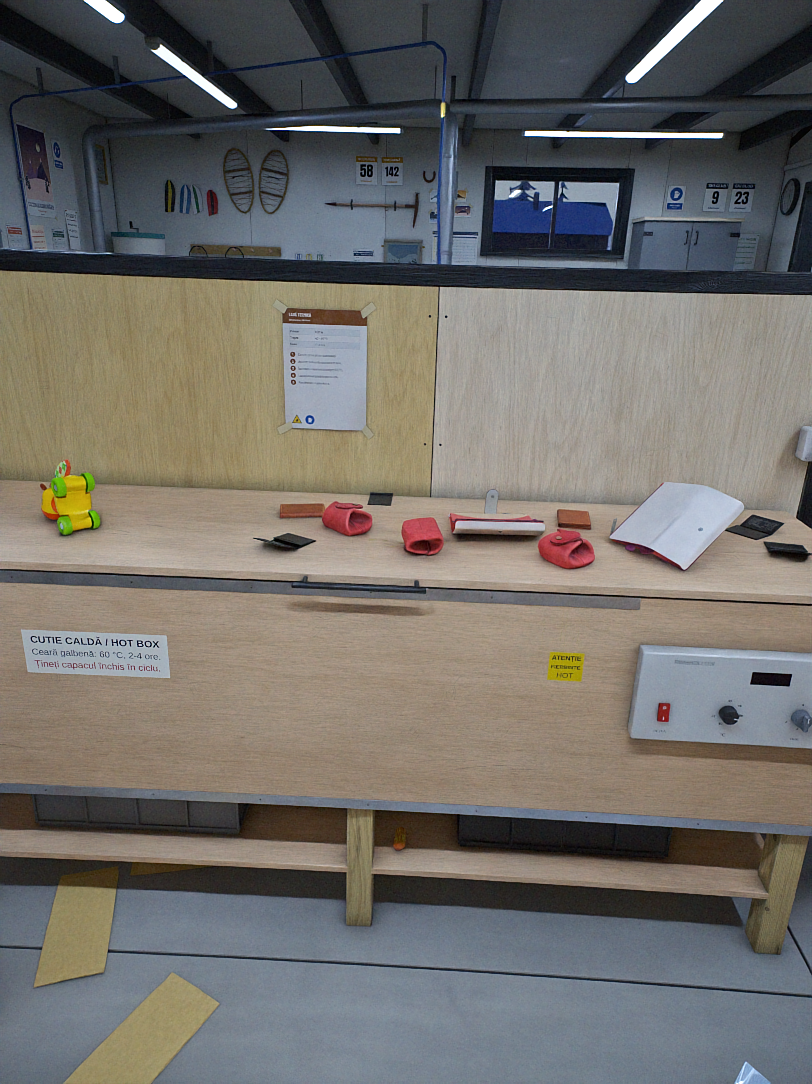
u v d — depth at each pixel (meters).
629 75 4.008
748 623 1.494
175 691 1.608
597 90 4.853
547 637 1.525
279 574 1.498
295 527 1.750
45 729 1.655
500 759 1.630
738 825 1.657
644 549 1.630
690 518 1.604
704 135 5.728
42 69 5.153
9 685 1.620
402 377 1.922
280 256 7.168
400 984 1.695
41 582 1.531
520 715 1.590
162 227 7.131
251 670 1.582
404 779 1.659
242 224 7.088
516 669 1.553
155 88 5.568
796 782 1.615
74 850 1.806
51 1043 1.559
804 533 1.809
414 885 1.958
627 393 1.912
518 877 1.762
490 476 2.002
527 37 4.026
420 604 1.512
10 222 5.399
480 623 1.521
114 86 4.751
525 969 1.739
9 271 1.879
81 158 6.410
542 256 7.025
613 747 1.606
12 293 1.896
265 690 1.597
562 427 1.948
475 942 1.802
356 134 6.790
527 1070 1.529
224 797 1.695
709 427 1.932
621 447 1.959
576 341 1.874
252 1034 1.581
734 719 1.504
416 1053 1.553
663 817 1.660
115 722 1.641
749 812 1.646
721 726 1.537
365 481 2.021
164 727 1.640
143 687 1.608
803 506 1.992
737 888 1.754
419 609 1.516
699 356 1.873
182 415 1.982
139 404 1.977
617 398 1.917
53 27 4.173
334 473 2.017
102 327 1.914
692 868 1.806
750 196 6.822
